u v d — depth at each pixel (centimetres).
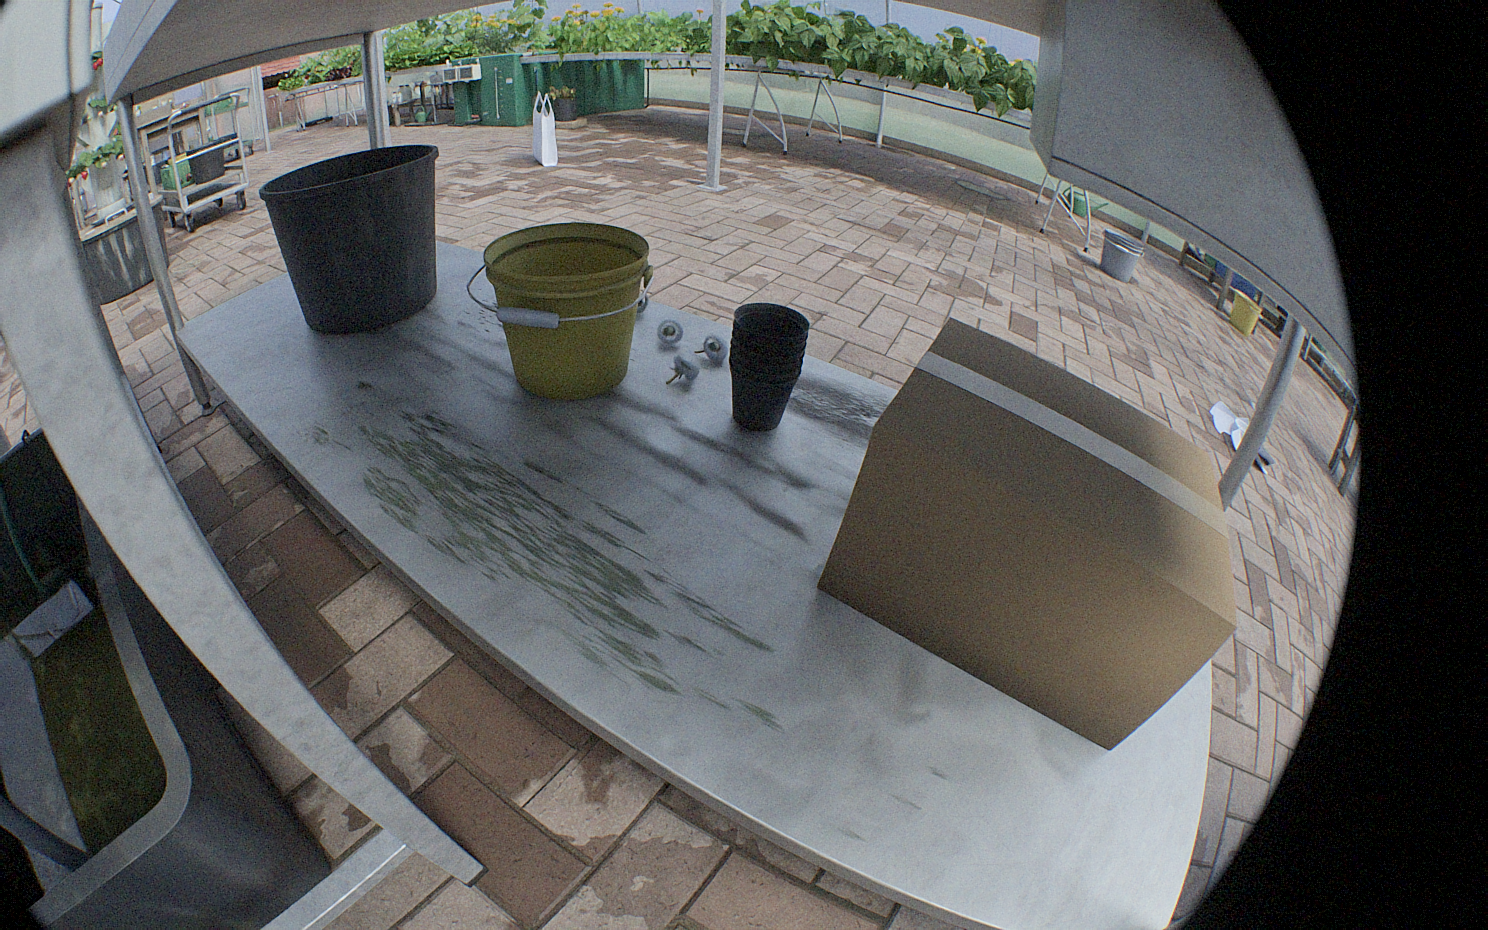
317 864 44.4
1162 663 28.1
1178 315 199.3
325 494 64.1
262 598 79.2
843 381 83.3
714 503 63.4
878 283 178.1
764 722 42.9
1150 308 199.1
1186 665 26.1
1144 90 13.2
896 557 45.3
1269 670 48.0
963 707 41.6
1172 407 124.6
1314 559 62.6
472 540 58.8
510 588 54.3
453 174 309.6
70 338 10.1
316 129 714.9
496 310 68.2
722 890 48.9
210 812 28.9
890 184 320.5
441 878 49.5
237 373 87.4
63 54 5.5
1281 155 7.8
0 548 53.1
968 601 41.5
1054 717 38.1
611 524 61.1
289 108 942.5
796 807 36.6
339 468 67.8
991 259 214.9
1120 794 29.9
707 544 58.7
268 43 78.7
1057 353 146.5
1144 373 141.6
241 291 182.8
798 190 278.3
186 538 15.4
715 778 39.2
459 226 221.3
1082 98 15.8
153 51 42.1
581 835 54.9
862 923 43.1
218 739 46.8
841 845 33.5
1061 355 145.6
